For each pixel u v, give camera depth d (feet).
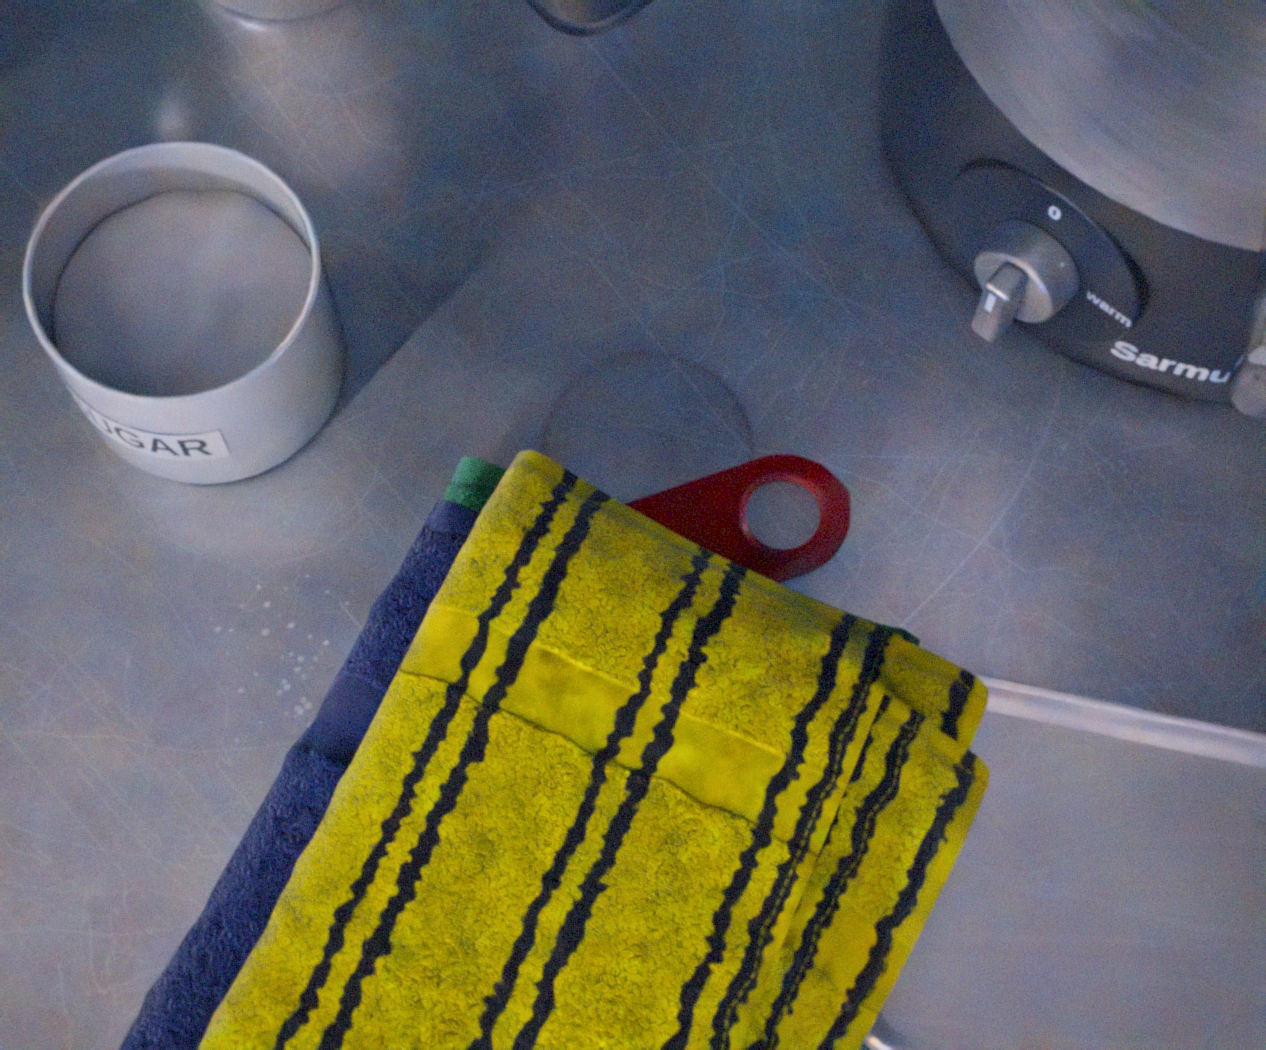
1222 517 2.043
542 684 1.813
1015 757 1.943
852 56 2.238
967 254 2.046
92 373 1.961
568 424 2.079
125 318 1.990
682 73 2.230
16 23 2.249
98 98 2.216
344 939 1.736
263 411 1.944
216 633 1.997
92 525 2.038
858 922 1.810
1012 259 1.909
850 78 2.228
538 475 1.909
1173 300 1.903
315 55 2.237
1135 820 1.922
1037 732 1.952
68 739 1.958
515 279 2.139
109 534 2.034
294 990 1.720
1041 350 2.109
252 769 1.948
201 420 1.910
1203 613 2.006
